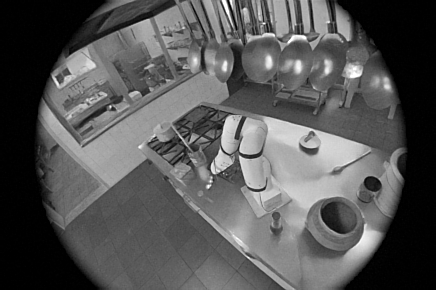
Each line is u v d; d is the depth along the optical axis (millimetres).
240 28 3632
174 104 2987
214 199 972
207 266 1475
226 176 1067
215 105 1840
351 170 862
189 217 1908
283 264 646
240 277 1342
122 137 2534
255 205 863
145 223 1989
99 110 6242
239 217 854
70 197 2751
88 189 2779
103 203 2425
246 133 565
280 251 687
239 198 935
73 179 3163
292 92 2919
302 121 2610
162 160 1371
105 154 2426
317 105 2454
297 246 679
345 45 505
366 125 2179
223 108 1743
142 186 2483
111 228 2046
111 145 2450
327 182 857
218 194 990
